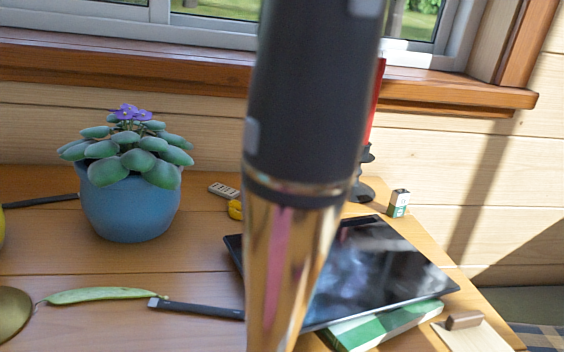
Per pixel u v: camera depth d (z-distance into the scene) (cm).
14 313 39.7
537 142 85.7
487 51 77.9
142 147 48.4
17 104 63.7
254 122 19.3
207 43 72.6
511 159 86.5
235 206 62.4
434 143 81.1
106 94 65.2
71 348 38.0
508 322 90.2
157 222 52.0
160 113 68.6
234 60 65.7
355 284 48.1
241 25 76.1
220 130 71.5
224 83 64.1
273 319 24.5
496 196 90.5
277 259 21.9
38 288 43.9
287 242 21.2
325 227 21.3
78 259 48.8
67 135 67.0
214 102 69.1
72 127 66.6
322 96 17.6
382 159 80.5
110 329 40.5
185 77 62.4
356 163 20.6
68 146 50.5
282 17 17.0
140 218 50.0
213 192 67.1
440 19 83.3
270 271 22.5
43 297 42.9
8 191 59.7
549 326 90.9
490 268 100.9
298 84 17.5
